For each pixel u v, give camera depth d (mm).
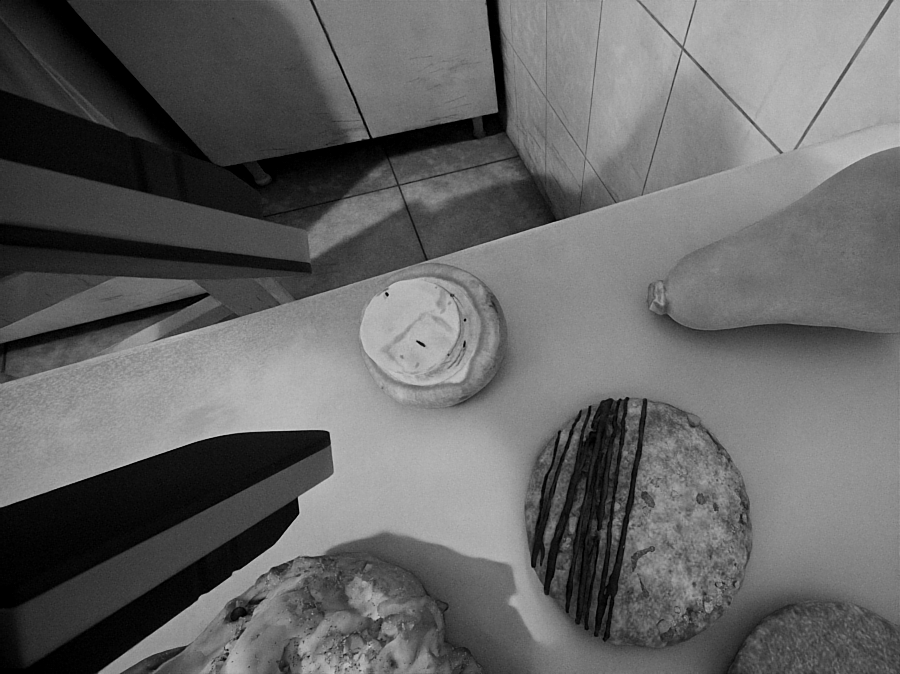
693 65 471
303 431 70
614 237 192
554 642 120
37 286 321
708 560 121
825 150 235
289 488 59
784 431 155
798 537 139
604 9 590
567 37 716
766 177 221
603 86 664
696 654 121
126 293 823
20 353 850
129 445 135
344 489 134
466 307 133
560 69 784
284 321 159
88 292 793
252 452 61
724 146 471
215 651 95
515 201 1151
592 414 143
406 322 121
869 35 307
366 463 138
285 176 1122
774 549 136
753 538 137
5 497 127
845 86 332
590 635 121
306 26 838
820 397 163
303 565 108
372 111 1017
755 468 148
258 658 87
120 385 143
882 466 152
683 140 532
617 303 176
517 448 144
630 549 121
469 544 129
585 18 643
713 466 135
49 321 811
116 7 727
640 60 555
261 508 54
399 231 1070
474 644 118
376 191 1126
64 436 135
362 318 132
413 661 93
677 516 125
